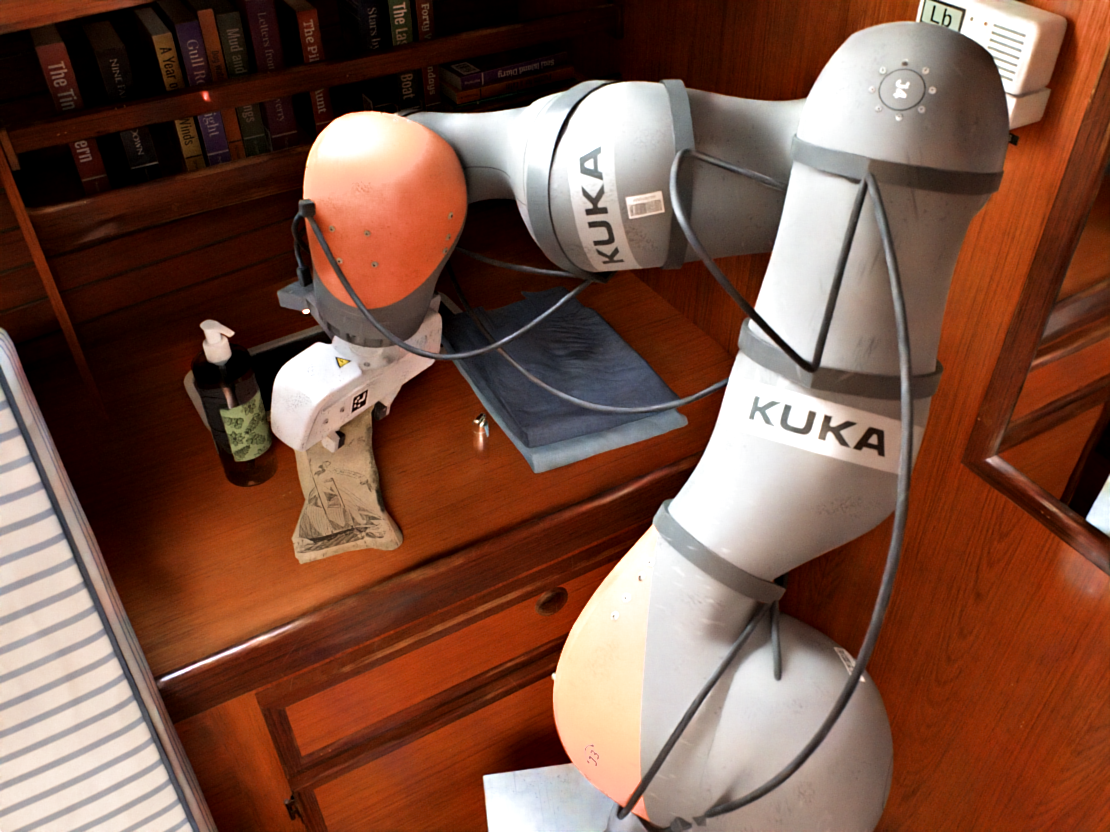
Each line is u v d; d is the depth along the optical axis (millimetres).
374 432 1225
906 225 550
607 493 1076
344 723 1071
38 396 1294
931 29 556
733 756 592
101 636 742
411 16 1213
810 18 1000
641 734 618
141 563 1058
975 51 549
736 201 666
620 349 1306
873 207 551
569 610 1168
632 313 1425
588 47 1407
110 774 764
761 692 602
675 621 623
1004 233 876
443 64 1332
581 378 1280
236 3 1125
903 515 436
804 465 597
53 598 713
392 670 1059
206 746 996
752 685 605
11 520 686
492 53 1245
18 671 710
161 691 892
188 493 1143
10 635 702
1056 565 949
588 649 658
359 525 1045
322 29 1390
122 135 1115
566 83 1364
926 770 1255
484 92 1318
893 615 1211
